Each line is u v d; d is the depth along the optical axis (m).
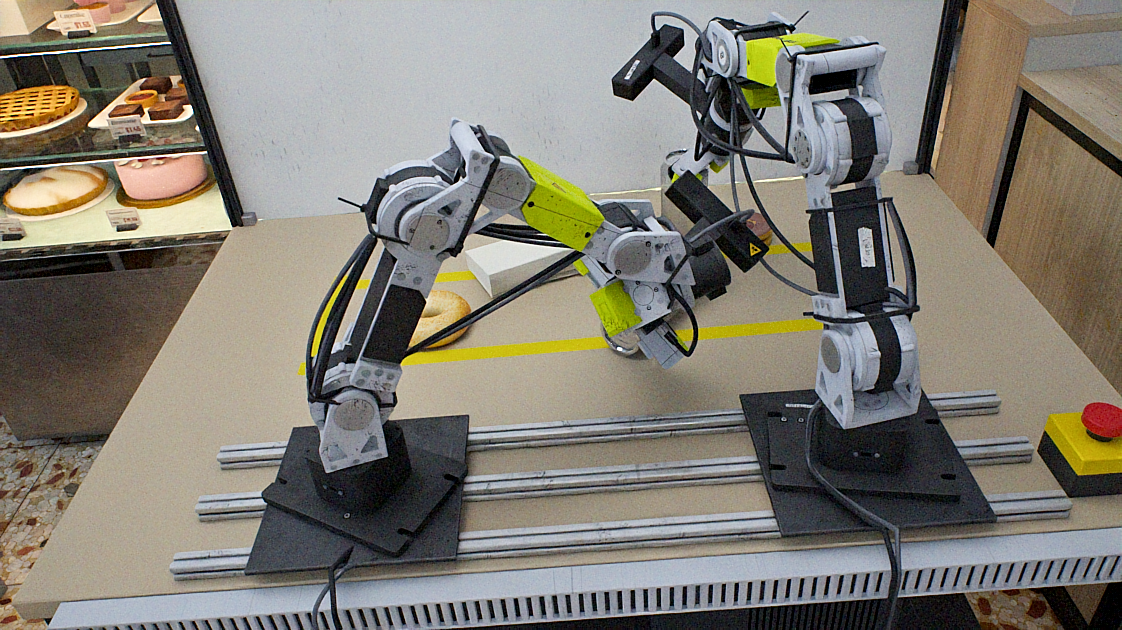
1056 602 1.600
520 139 1.406
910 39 1.331
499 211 0.730
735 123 0.940
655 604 0.825
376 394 0.813
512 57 1.328
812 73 0.768
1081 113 1.308
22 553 1.915
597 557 0.835
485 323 1.174
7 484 2.101
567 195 0.759
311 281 1.296
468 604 0.816
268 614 0.813
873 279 0.809
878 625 1.225
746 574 0.811
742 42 0.907
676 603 0.825
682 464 0.902
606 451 0.954
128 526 0.912
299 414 1.044
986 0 1.551
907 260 0.793
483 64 1.332
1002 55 1.510
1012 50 1.477
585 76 1.349
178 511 0.925
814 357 1.064
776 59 0.815
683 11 1.299
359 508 0.851
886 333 0.789
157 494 0.948
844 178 0.785
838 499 0.824
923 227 1.301
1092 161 1.309
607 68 1.343
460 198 0.712
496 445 0.964
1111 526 0.825
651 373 1.061
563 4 1.285
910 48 1.339
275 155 1.407
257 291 1.284
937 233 1.284
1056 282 1.432
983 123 1.597
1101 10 1.435
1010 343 1.060
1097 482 0.841
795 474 0.859
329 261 1.342
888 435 0.823
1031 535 0.825
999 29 1.513
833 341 0.808
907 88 1.377
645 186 1.467
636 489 0.902
